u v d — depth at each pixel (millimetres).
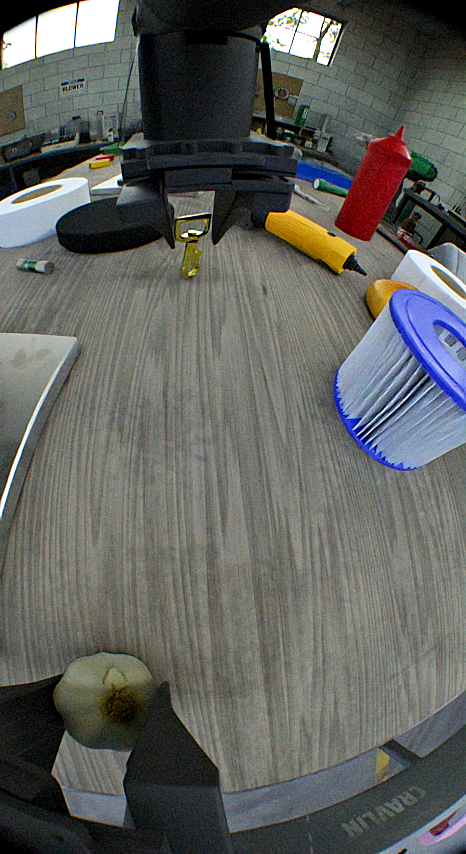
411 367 118
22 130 1114
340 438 172
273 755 80
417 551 147
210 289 214
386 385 140
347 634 119
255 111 1602
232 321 200
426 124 1148
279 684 102
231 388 172
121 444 142
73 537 116
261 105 1580
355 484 159
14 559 102
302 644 114
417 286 262
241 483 146
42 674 79
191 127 64
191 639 107
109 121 1367
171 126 63
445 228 1614
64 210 215
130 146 66
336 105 1487
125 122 1556
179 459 145
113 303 188
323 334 215
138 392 158
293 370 189
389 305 125
